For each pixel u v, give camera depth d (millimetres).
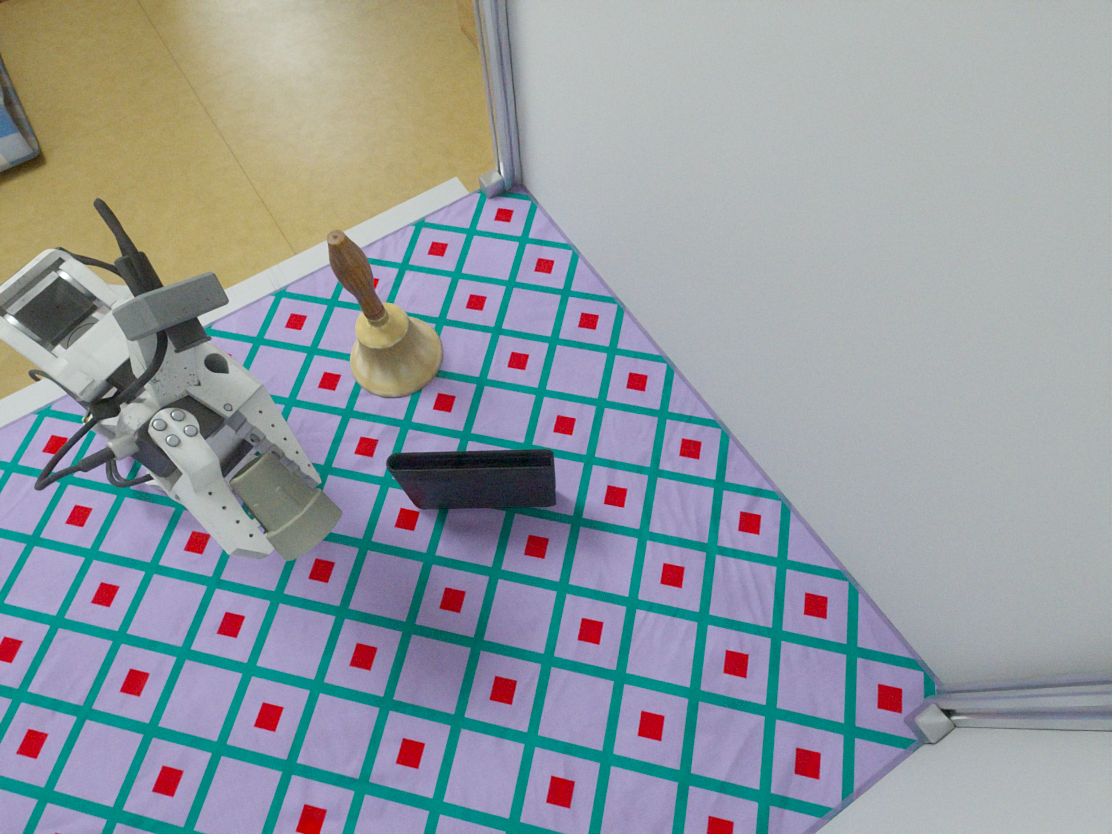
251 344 585
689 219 424
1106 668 311
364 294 473
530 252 617
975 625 383
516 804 428
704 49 331
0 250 1684
